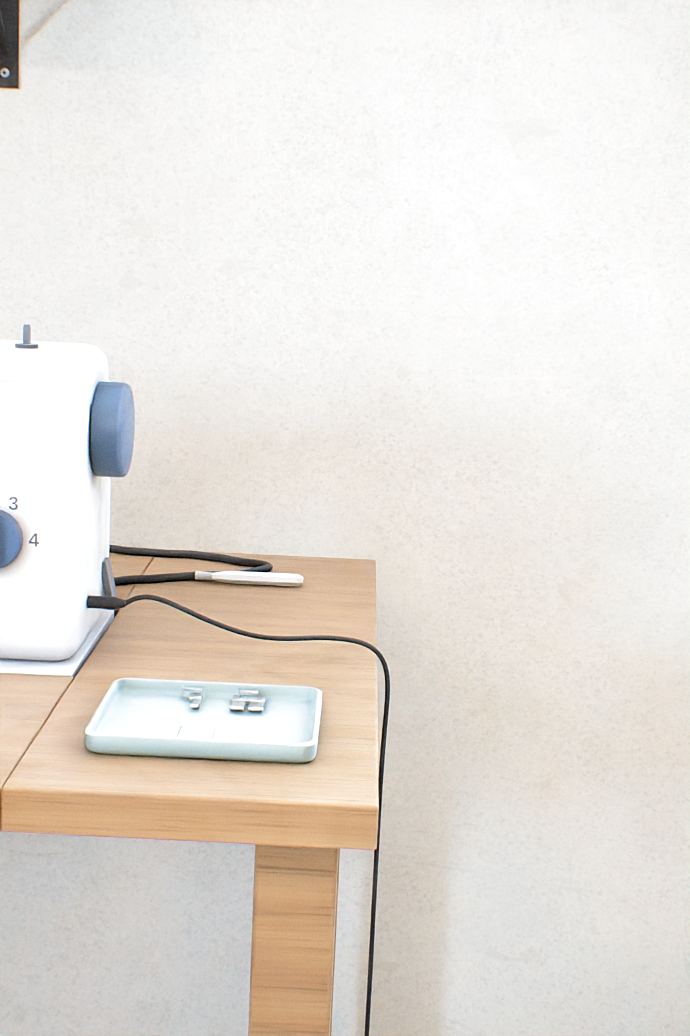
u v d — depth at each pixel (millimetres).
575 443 1413
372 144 1367
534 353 1398
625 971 1507
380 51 1352
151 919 1505
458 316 1393
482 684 1456
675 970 1506
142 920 1505
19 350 1010
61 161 1374
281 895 826
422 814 1481
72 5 1349
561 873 1489
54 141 1371
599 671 1452
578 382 1402
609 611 1441
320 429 1414
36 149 1372
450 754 1469
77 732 886
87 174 1376
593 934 1500
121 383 1045
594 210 1374
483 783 1474
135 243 1386
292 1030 840
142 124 1367
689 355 1396
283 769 842
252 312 1396
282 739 881
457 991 1514
